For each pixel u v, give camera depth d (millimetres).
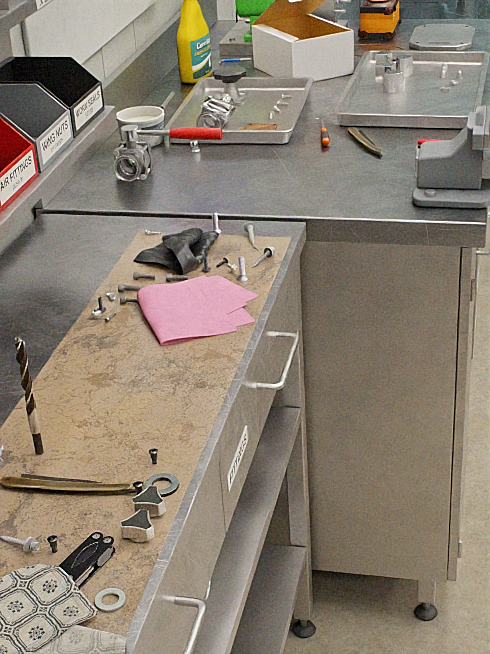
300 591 2150
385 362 1927
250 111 2289
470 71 2442
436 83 2380
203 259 1676
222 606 1513
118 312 1560
